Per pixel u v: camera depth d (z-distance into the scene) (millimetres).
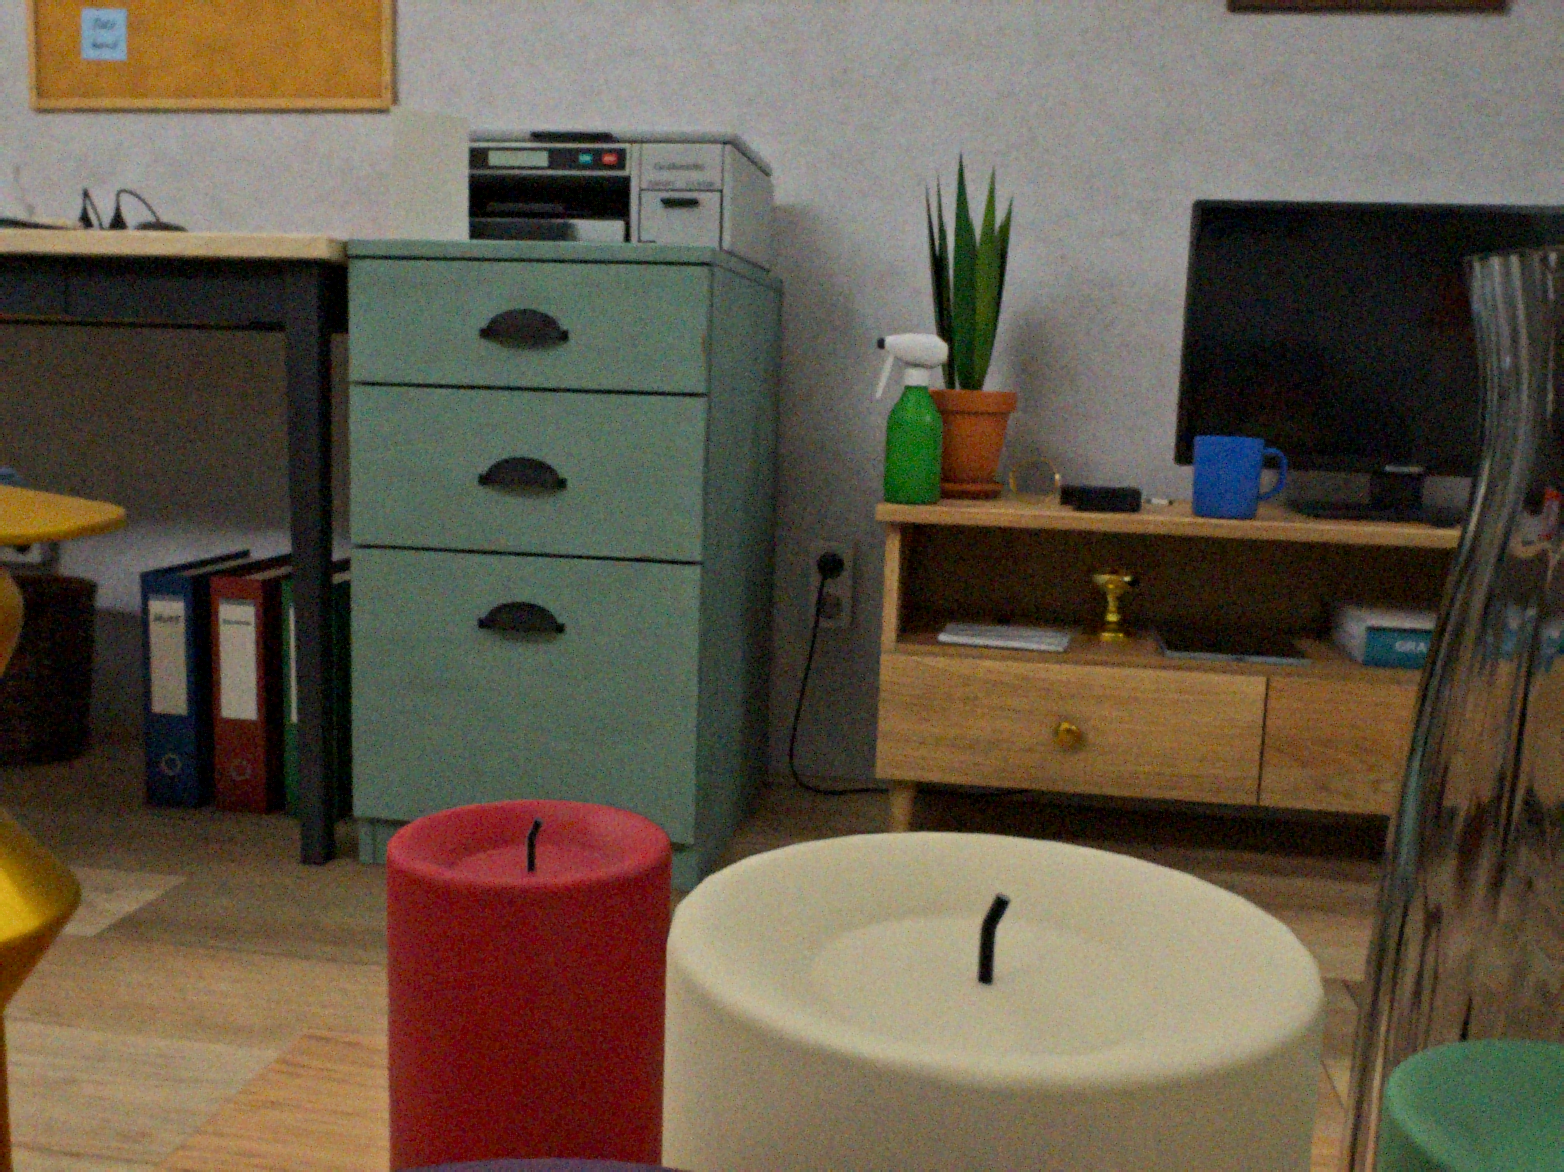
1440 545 1681
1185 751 1770
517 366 1630
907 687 1812
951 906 175
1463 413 1805
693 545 1627
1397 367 1809
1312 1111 141
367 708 1714
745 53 2096
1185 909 166
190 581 1910
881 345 1796
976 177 2070
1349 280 1804
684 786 1667
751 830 1945
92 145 2267
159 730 1946
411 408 1655
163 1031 1302
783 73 2091
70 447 2343
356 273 1644
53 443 2347
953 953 163
